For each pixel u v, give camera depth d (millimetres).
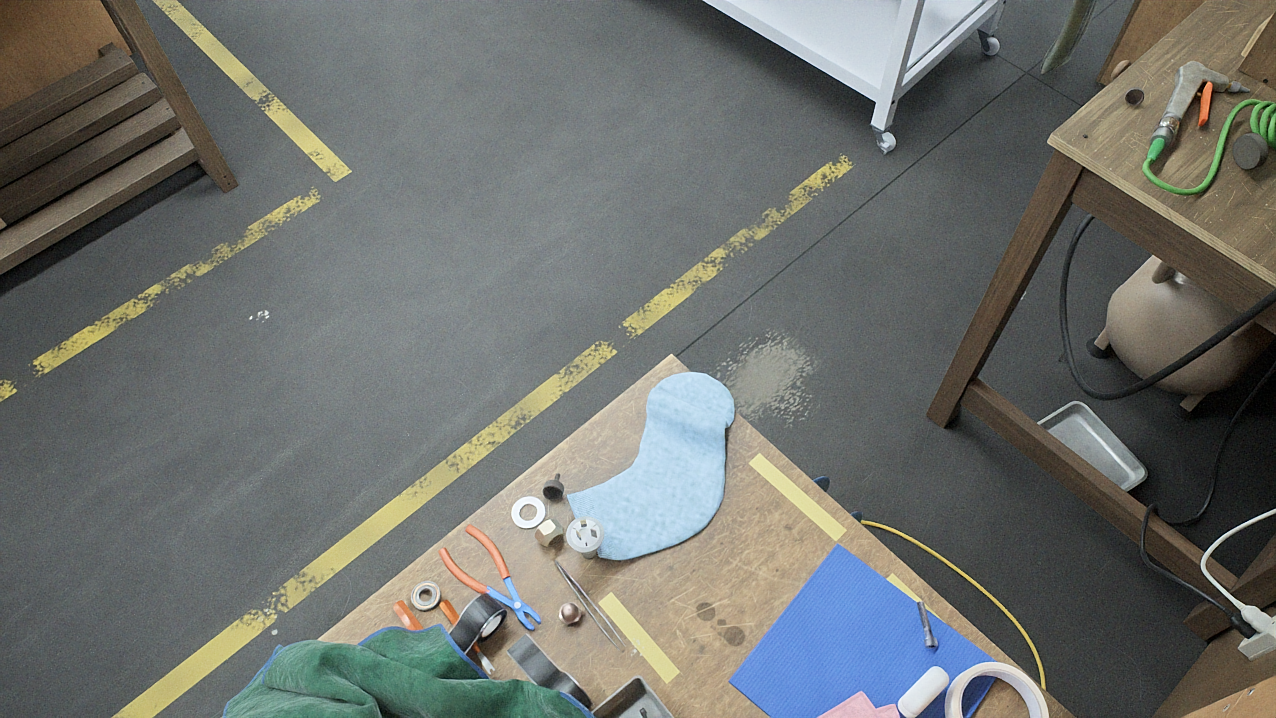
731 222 2257
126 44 2582
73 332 2144
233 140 2435
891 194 2288
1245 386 1997
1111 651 1727
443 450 1969
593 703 972
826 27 2350
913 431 1964
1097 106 1325
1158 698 1684
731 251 2213
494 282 2185
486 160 2378
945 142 2369
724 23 2613
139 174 2249
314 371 2075
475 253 2229
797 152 2365
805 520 1067
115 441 2000
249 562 1856
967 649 986
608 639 1005
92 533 1895
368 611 1027
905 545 1839
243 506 1917
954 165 2330
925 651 986
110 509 1921
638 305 2142
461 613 1023
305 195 2334
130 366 2094
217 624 1795
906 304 2125
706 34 2593
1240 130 1295
